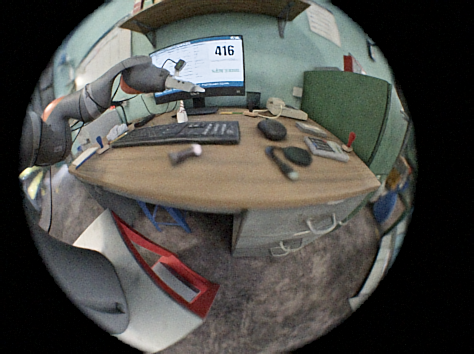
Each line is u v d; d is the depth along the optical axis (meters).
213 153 0.220
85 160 0.268
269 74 0.499
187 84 0.296
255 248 0.380
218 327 0.186
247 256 0.550
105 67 0.396
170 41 0.387
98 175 0.187
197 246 0.687
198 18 0.273
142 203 0.556
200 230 0.789
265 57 0.431
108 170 0.200
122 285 0.081
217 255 0.631
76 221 0.600
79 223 0.601
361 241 0.310
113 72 0.165
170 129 0.302
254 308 0.290
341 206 0.163
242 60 0.368
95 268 0.062
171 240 0.714
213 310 0.304
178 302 0.090
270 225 0.214
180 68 0.283
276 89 0.552
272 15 0.190
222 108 0.590
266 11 0.167
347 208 0.171
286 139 0.259
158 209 0.937
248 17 0.247
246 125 0.341
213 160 0.202
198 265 0.573
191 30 0.341
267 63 0.455
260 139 0.259
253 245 0.339
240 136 0.276
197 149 0.203
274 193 0.137
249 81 0.552
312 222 0.209
